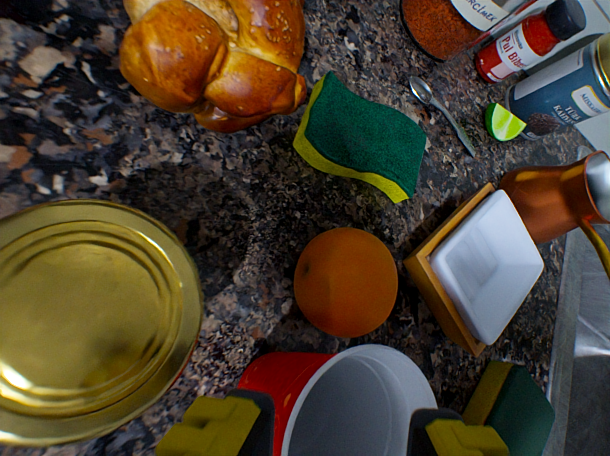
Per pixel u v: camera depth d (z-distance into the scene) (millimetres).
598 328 746
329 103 280
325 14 332
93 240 138
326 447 208
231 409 88
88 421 126
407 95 363
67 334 128
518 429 301
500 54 399
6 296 123
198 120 244
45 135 208
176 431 79
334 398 226
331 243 224
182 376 218
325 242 227
